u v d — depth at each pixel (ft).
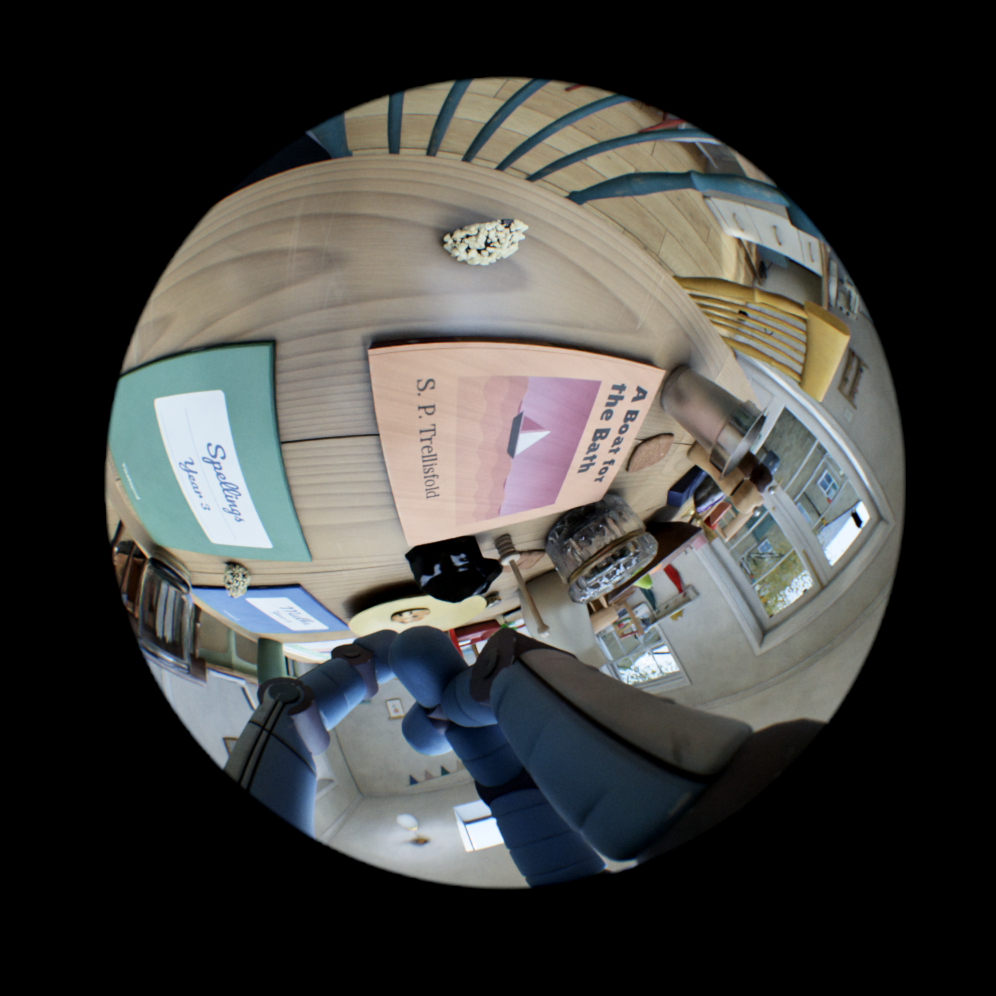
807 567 2.708
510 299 0.329
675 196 1.217
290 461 0.356
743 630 3.942
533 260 0.287
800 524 3.140
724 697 3.660
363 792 3.151
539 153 0.878
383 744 5.956
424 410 0.372
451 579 0.705
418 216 0.183
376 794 3.344
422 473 0.461
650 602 7.251
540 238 0.258
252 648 3.391
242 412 0.232
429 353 0.311
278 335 0.210
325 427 0.353
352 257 0.192
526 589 0.730
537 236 0.255
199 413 0.169
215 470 0.246
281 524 0.413
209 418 0.190
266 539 0.415
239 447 0.261
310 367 0.274
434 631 0.195
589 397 0.483
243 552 0.396
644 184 0.288
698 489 1.534
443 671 0.167
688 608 5.998
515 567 0.783
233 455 0.260
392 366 0.301
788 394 3.193
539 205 0.210
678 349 0.523
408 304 0.280
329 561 0.594
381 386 0.314
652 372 0.493
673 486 1.248
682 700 5.183
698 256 2.138
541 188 0.184
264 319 0.179
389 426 0.365
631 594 8.199
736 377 0.751
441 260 0.248
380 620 0.992
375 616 0.937
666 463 0.997
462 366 0.345
